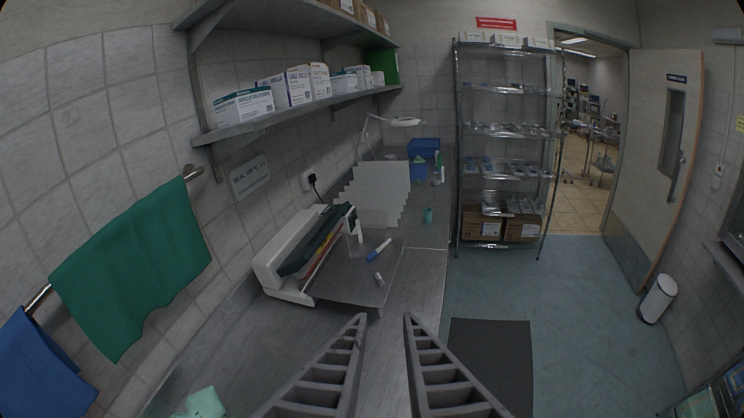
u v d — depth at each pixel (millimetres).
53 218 174
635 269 1239
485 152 2041
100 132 273
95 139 263
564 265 1766
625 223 1477
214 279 644
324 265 829
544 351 1165
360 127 1767
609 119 4825
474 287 1817
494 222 1949
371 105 1978
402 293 755
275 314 722
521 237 1931
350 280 749
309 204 1183
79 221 241
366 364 551
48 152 149
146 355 365
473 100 1846
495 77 1679
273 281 722
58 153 174
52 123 145
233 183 716
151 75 369
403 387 481
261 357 576
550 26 1235
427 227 1055
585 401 736
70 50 126
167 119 453
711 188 427
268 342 624
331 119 1339
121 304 277
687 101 472
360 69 1162
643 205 1190
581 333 1157
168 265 415
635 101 1107
